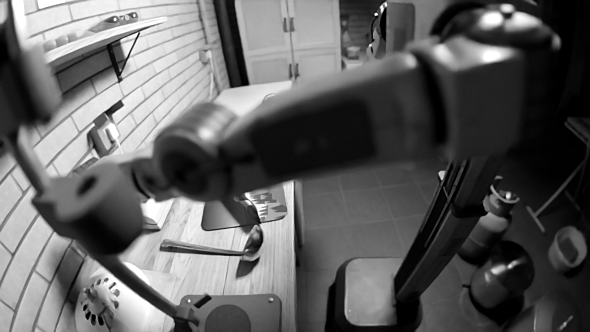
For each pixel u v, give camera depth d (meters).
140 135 0.787
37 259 0.276
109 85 0.604
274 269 0.457
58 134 0.399
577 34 1.500
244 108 1.230
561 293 0.421
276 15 1.648
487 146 0.138
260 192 0.647
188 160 0.196
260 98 1.323
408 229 1.443
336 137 0.176
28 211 0.279
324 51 1.830
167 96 0.995
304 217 1.653
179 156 0.195
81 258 0.425
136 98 0.761
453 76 0.116
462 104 0.125
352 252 1.374
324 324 1.027
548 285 0.755
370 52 0.594
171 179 0.201
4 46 0.061
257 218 0.546
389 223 1.511
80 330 0.268
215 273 0.454
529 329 0.422
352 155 0.182
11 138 0.090
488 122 0.127
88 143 0.516
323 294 1.172
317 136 0.178
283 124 0.177
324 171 0.197
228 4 1.935
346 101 0.159
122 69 0.632
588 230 0.693
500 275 0.742
